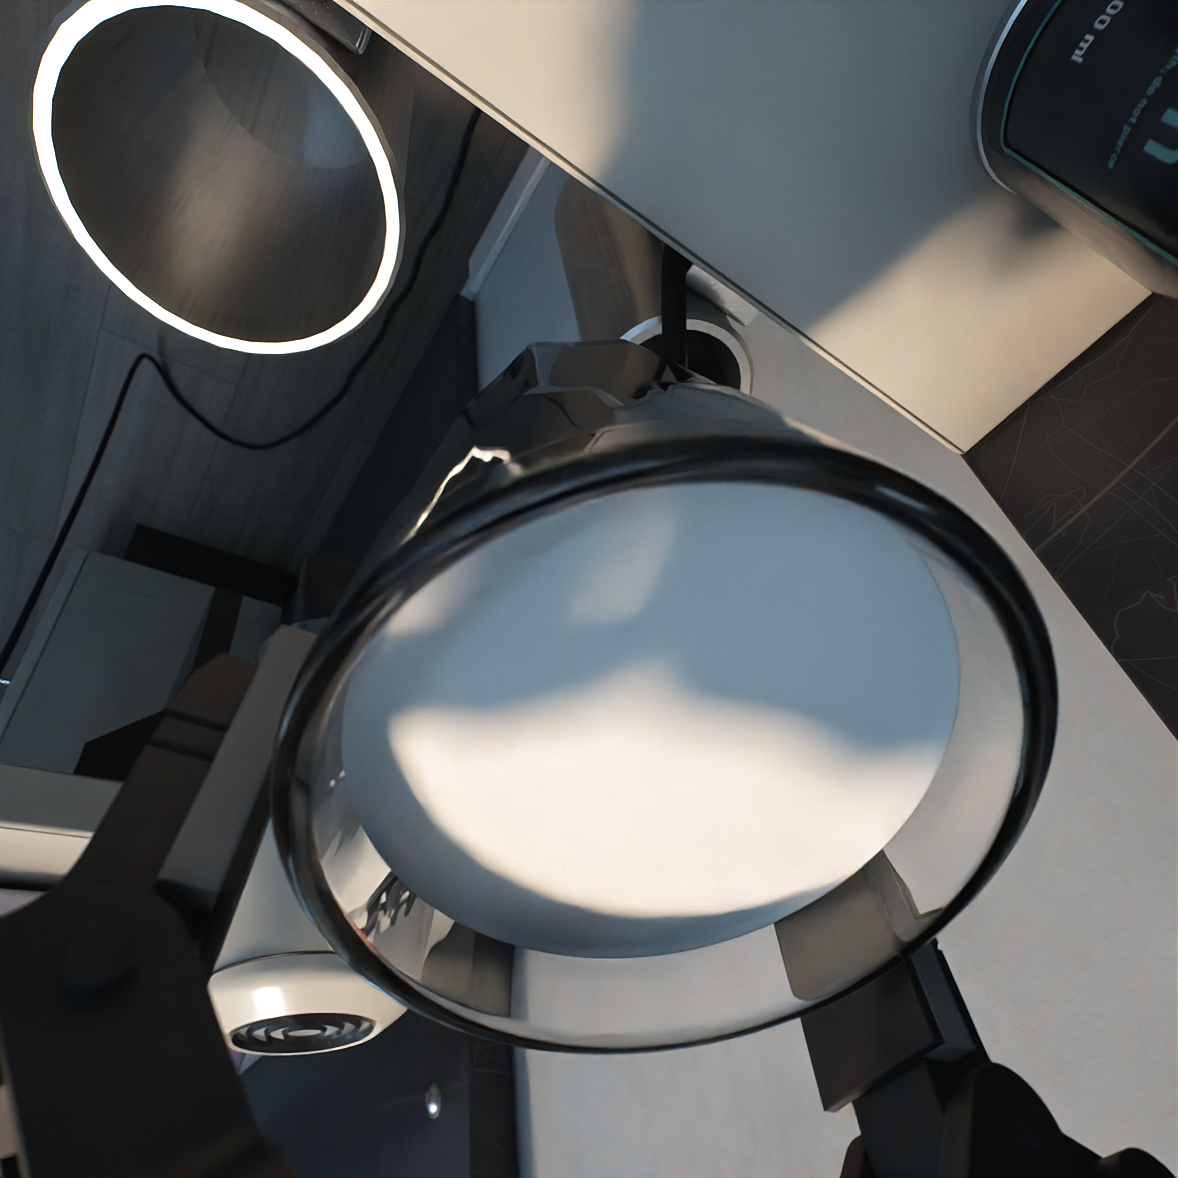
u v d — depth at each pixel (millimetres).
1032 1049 199
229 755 73
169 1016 54
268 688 81
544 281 745
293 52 152
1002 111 153
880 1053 93
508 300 832
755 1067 268
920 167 171
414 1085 415
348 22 161
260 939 278
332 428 1174
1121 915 192
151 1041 52
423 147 905
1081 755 211
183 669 502
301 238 240
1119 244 133
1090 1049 189
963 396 221
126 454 1159
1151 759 197
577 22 142
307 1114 531
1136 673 181
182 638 1174
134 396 1090
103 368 1053
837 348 203
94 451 1148
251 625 1264
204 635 458
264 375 1093
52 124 156
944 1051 89
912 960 95
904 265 188
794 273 185
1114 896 194
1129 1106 180
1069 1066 192
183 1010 55
